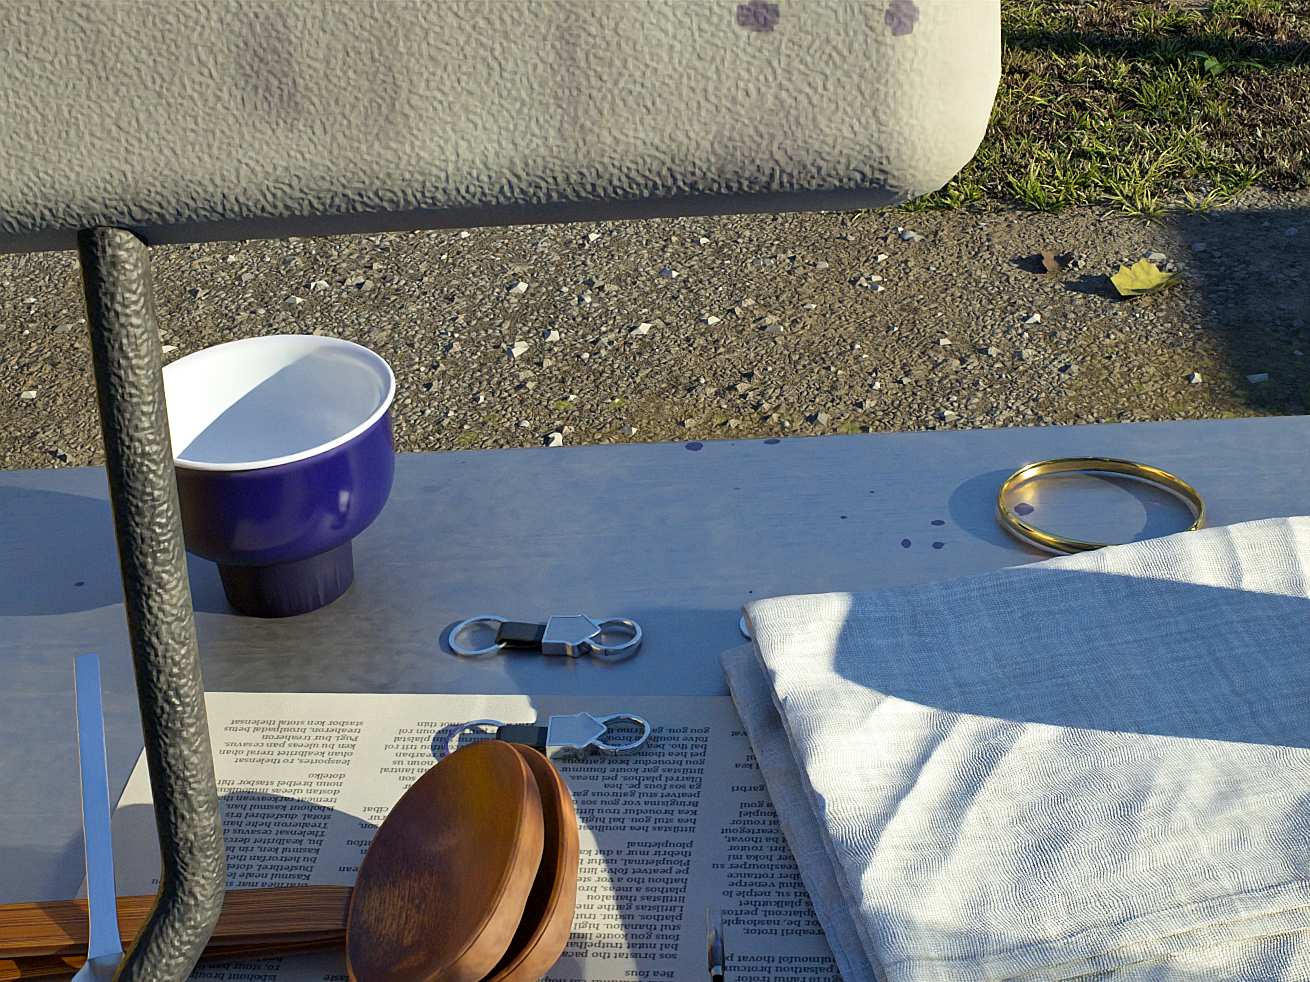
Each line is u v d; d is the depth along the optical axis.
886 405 2.556
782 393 2.595
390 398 0.671
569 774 0.618
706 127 0.215
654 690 0.648
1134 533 0.700
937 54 0.212
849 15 0.209
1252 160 3.038
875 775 0.577
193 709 0.241
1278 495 0.712
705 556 0.705
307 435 0.716
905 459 0.746
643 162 0.217
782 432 2.521
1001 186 3.027
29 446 2.613
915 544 0.703
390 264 2.954
